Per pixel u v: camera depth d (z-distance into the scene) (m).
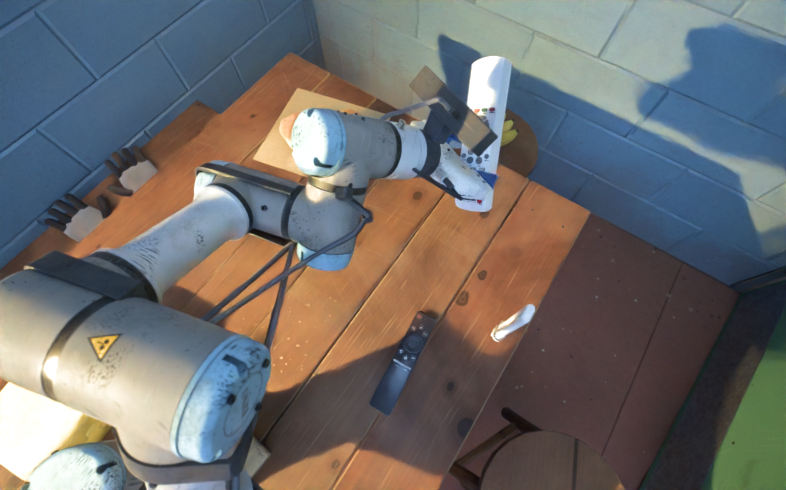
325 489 0.522
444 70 1.398
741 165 1.040
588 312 1.373
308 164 0.345
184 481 0.239
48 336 0.214
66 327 0.217
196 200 0.363
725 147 1.028
